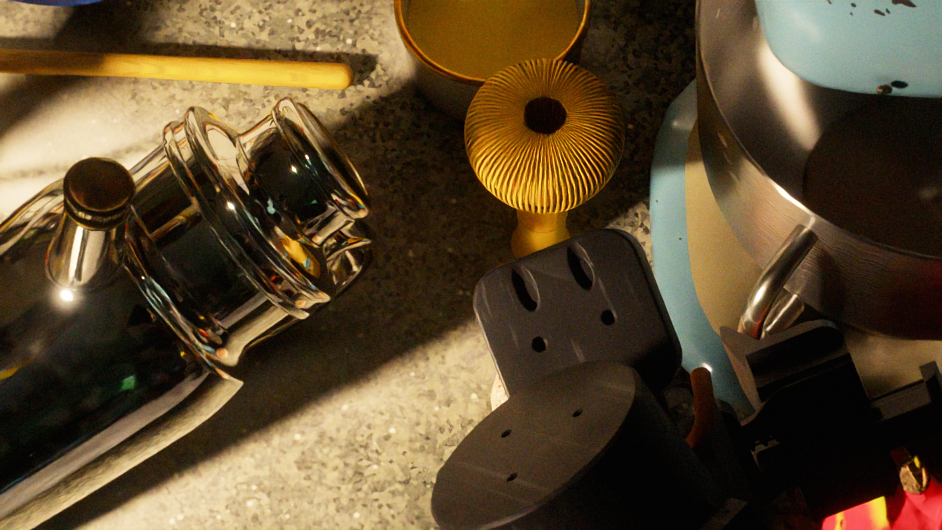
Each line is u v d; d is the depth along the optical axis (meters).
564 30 1.152
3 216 1.146
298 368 1.111
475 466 0.616
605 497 0.583
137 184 0.987
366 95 1.172
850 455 0.714
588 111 1.029
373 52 1.182
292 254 0.979
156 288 0.970
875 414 0.719
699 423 0.683
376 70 1.178
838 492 0.742
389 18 1.190
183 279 0.973
